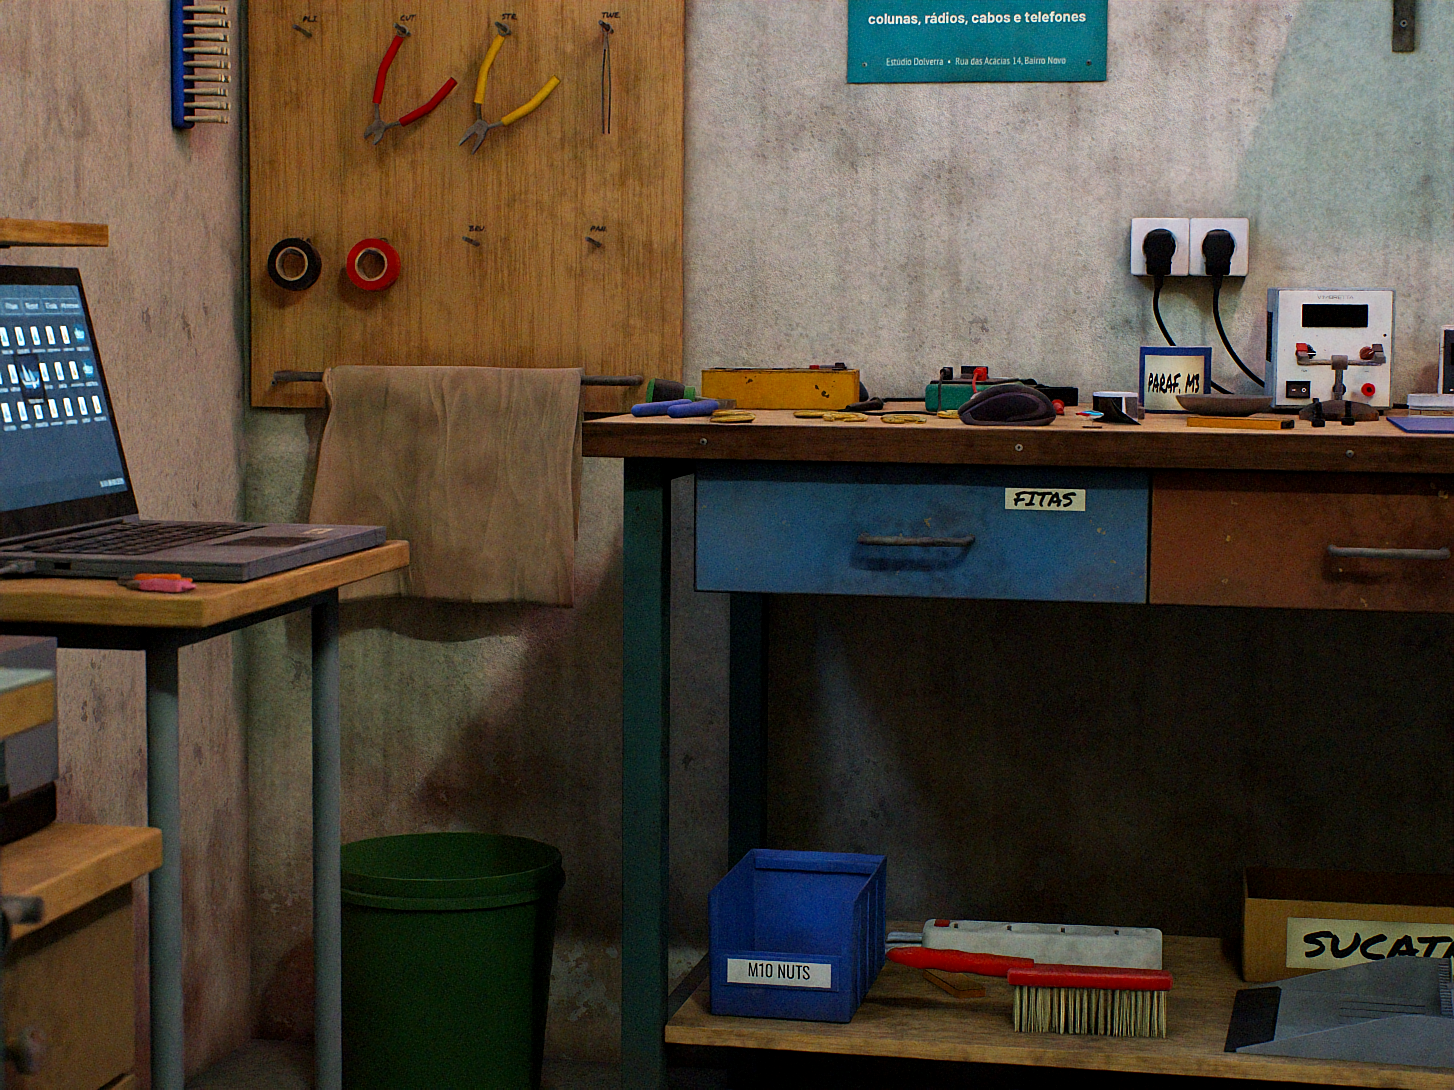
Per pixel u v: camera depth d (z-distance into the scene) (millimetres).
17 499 2244
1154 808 3207
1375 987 2843
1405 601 2516
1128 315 3161
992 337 3195
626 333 3264
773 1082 3289
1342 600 2528
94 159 2944
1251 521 2538
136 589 2047
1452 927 2872
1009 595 2589
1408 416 2827
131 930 2008
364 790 3403
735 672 3212
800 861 2957
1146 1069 2631
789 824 3298
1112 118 3144
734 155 3237
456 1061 3043
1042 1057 2650
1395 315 3101
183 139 3178
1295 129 3104
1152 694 3195
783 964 2738
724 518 2638
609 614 3319
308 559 2231
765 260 3241
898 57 3185
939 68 3176
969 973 2941
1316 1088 3199
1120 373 3169
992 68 3164
